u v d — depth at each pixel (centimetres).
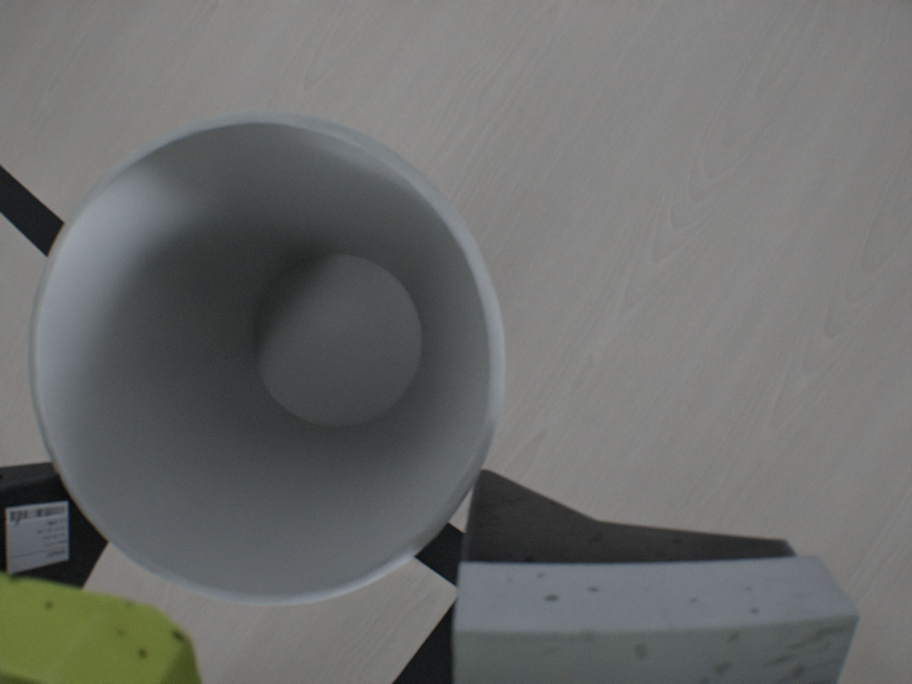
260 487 14.9
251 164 12.0
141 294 13.4
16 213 33.4
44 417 10.2
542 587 6.1
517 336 28.1
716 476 26.4
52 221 32.8
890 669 24.4
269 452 17.1
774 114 26.3
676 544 7.2
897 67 25.2
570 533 7.8
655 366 27.0
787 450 25.8
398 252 16.4
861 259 25.4
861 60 25.5
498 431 28.1
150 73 32.0
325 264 20.6
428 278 15.1
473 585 6.2
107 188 10.1
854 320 25.5
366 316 20.7
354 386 20.7
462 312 12.4
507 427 28.0
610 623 5.5
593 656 5.5
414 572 28.5
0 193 33.8
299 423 20.1
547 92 28.1
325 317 20.6
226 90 31.0
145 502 11.7
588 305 27.6
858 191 25.5
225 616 30.2
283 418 19.8
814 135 25.9
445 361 15.3
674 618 5.5
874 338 25.3
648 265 27.2
